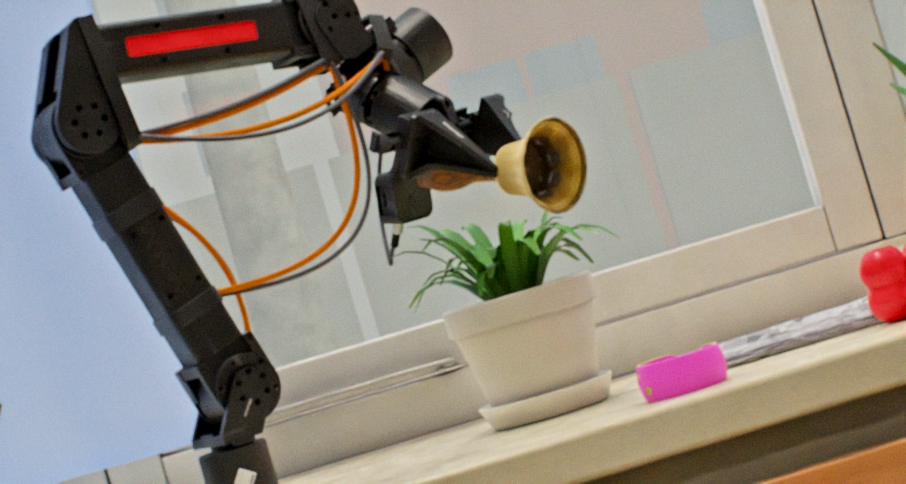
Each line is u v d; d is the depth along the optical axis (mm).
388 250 2048
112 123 1862
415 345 2224
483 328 1952
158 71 1909
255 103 1920
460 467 1740
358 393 2221
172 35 1916
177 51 1914
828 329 1925
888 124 2247
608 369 2227
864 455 1746
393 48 2004
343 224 1972
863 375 1748
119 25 1896
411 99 1954
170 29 1915
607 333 2228
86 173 1860
